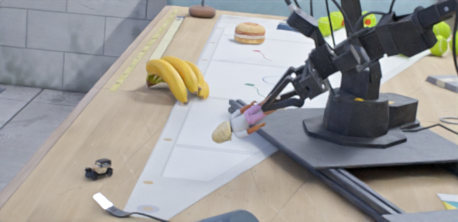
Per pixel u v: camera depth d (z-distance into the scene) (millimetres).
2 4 5269
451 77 2685
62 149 1803
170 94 2283
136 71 2485
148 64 2268
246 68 2635
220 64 2655
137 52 2716
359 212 1615
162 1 5204
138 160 1782
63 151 1792
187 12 3467
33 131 4568
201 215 1540
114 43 5283
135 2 5216
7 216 1456
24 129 4586
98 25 5263
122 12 5235
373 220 1583
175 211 1545
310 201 1648
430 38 1483
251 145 1937
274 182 1729
